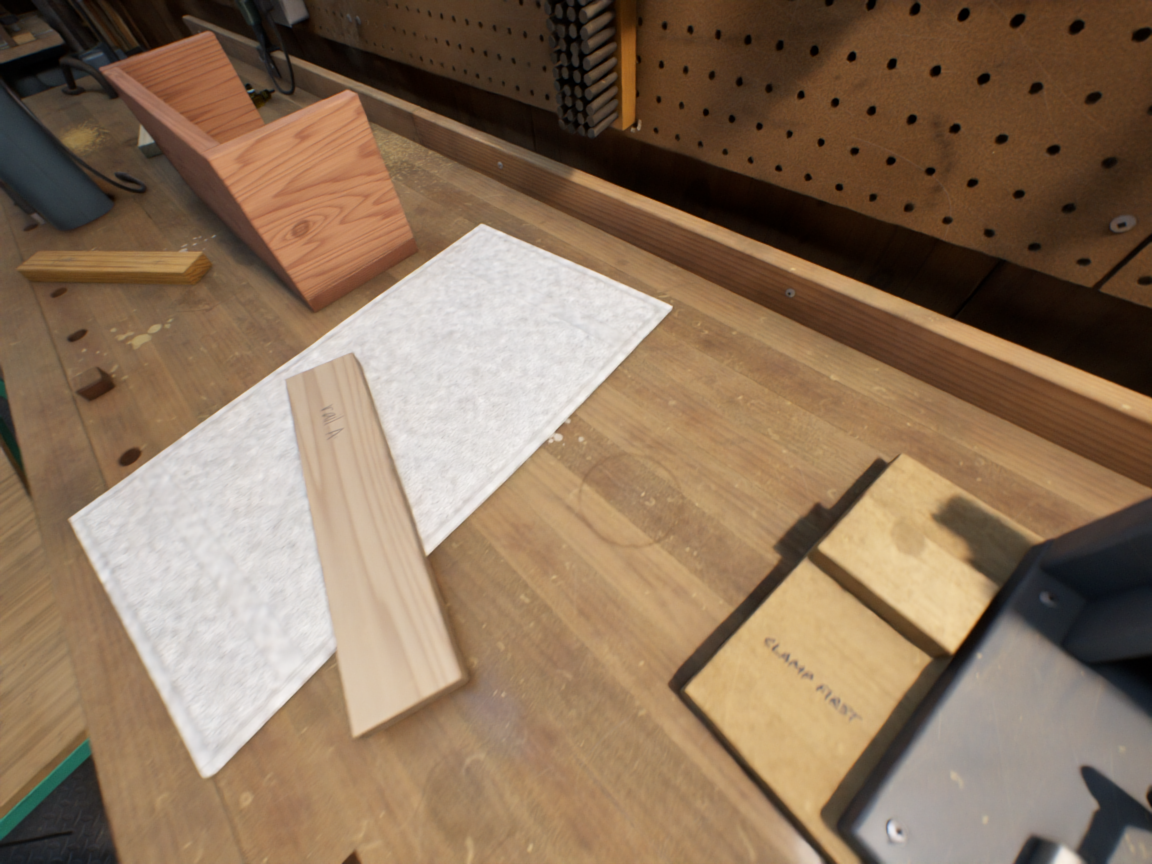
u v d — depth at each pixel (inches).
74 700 18.22
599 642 10.81
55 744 17.39
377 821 9.38
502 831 9.07
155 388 17.56
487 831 9.10
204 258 21.57
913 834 7.40
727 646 9.84
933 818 7.48
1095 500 11.38
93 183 25.82
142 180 28.56
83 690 11.50
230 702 10.83
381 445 13.63
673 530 12.14
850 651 9.53
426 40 22.82
